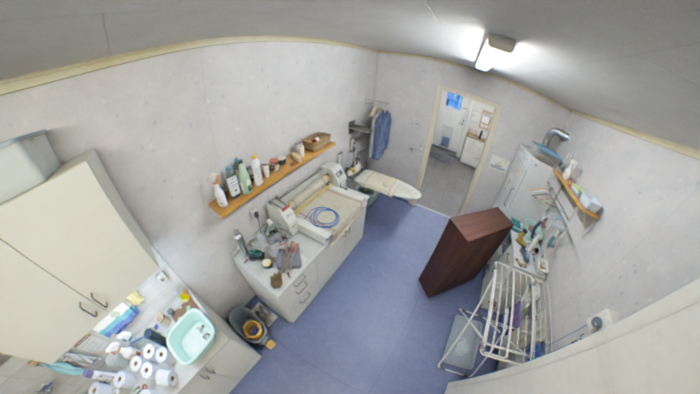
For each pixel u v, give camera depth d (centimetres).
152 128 68.0
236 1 34.6
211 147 110.5
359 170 275.1
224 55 86.7
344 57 190.5
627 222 55.2
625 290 44.2
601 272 67.6
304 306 192.8
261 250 169.0
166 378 54.9
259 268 154.2
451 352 163.1
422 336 182.6
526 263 151.7
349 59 199.5
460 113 492.3
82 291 30.8
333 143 206.7
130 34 26.4
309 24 84.0
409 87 255.3
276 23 72.9
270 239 177.8
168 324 86.7
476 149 477.9
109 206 41.4
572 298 87.4
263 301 202.8
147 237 81.0
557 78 61.7
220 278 150.6
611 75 24.0
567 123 149.7
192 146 96.9
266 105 137.8
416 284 237.6
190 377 66.2
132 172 64.4
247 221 165.6
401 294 226.6
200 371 75.8
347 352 169.0
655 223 35.3
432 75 228.4
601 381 20.5
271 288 141.4
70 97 25.4
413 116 277.6
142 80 51.6
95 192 35.0
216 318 125.1
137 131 60.3
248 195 132.8
